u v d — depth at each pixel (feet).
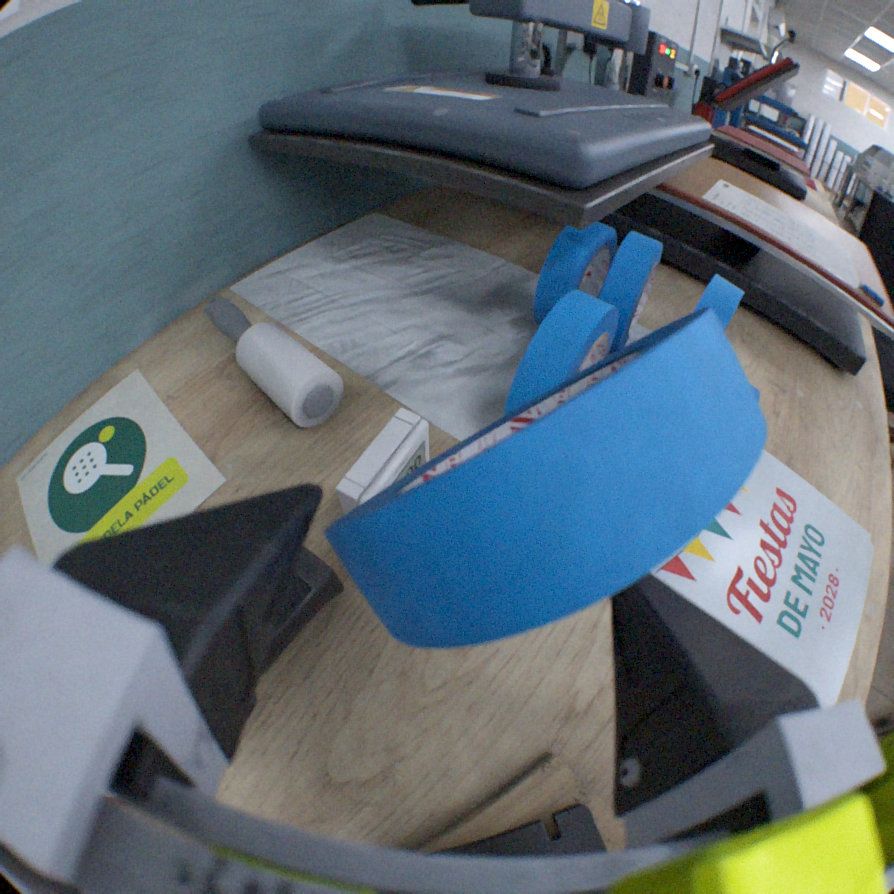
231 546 0.199
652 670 0.220
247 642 0.189
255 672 0.206
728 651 0.203
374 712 0.761
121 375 1.309
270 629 0.229
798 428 1.257
